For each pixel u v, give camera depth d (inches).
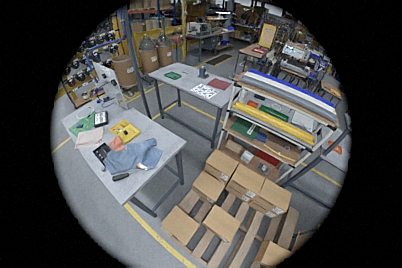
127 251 44.19
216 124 65.24
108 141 38.92
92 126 42.45
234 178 50.21
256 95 57.84
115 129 42.18
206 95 58.68
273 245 40.13
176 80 66.49
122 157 35.21
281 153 51.95
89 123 43.30
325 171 73.14
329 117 32.03
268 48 105.85
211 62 174.78
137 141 39.68
